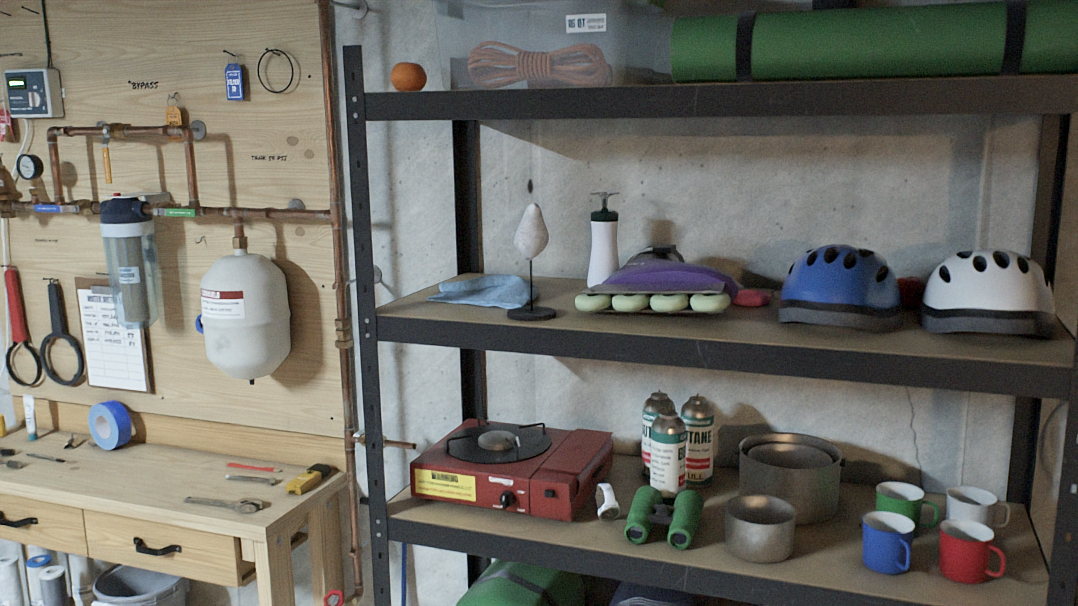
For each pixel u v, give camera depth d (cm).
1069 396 127.2
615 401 203.0
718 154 184.1
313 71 209.1
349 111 158.6
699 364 145.5
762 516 163.3
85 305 245.8
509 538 164.8
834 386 185.2
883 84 127.8
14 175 248.5
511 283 176.6
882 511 162.1
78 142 238.2
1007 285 136.4
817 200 179.1
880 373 135.9
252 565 218.0
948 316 142.7
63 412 262.9
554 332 153.4
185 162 227.2
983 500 162.9
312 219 217.2
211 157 224.0
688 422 181.8
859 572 150.2
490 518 172.1
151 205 219.6
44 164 243.9
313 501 218.2
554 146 196.1
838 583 146.8
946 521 151.1
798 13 139.0
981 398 175.7
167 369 243.0
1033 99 121.7
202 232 229.7
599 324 155.4
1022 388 129.4
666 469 173.4
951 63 131.2
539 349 155.1
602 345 150.8
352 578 239.7
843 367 137.6
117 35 226.7
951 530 151.5
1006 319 136.4
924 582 146.7
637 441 203.0
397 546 232.4
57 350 256.1
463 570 226.7
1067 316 167.6
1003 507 173.6
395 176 211.3
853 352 136.7
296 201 217.2
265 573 210.1
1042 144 162.2
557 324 155.9
